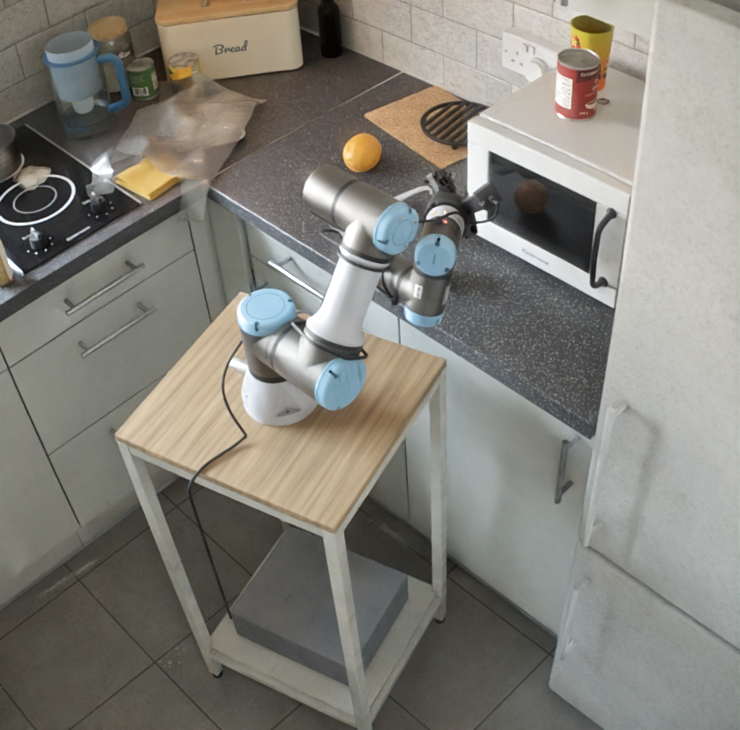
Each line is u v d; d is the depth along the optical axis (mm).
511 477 1916
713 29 975
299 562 2188
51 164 2158
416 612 2200
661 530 1532
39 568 2441
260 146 2163
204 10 2263
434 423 1816
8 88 2266
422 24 2227
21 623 2372
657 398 1371
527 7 1973
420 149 2118
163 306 2234
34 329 1984
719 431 1312
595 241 1608
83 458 2279
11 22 2177
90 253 1947
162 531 1822
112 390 2244
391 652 2132
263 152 2145
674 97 1065
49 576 2471
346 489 1534
